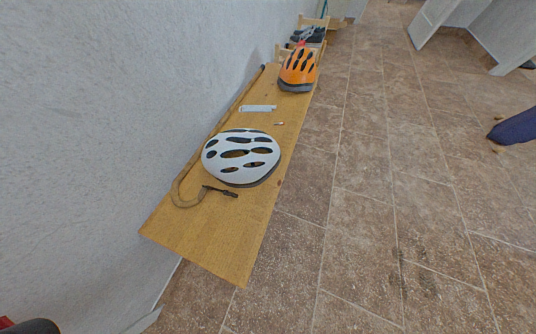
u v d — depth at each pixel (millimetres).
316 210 807
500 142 1004
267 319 585
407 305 600
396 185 877
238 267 316
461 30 1997
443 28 2039
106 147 259
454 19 1948
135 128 294
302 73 554
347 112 1228
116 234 328
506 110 1208
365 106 1264
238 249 333
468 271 655
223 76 510
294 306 604
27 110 175
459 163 949
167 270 569
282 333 564
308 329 569
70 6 180
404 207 808
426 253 693
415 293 619
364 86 1422
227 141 328
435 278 644
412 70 1563
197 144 495
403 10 2660
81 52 199
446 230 744
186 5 312
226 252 331
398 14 2546
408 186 872
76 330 312
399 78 1486
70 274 269
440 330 561
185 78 367
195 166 453
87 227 271
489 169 923
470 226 752
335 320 580
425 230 745
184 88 374
